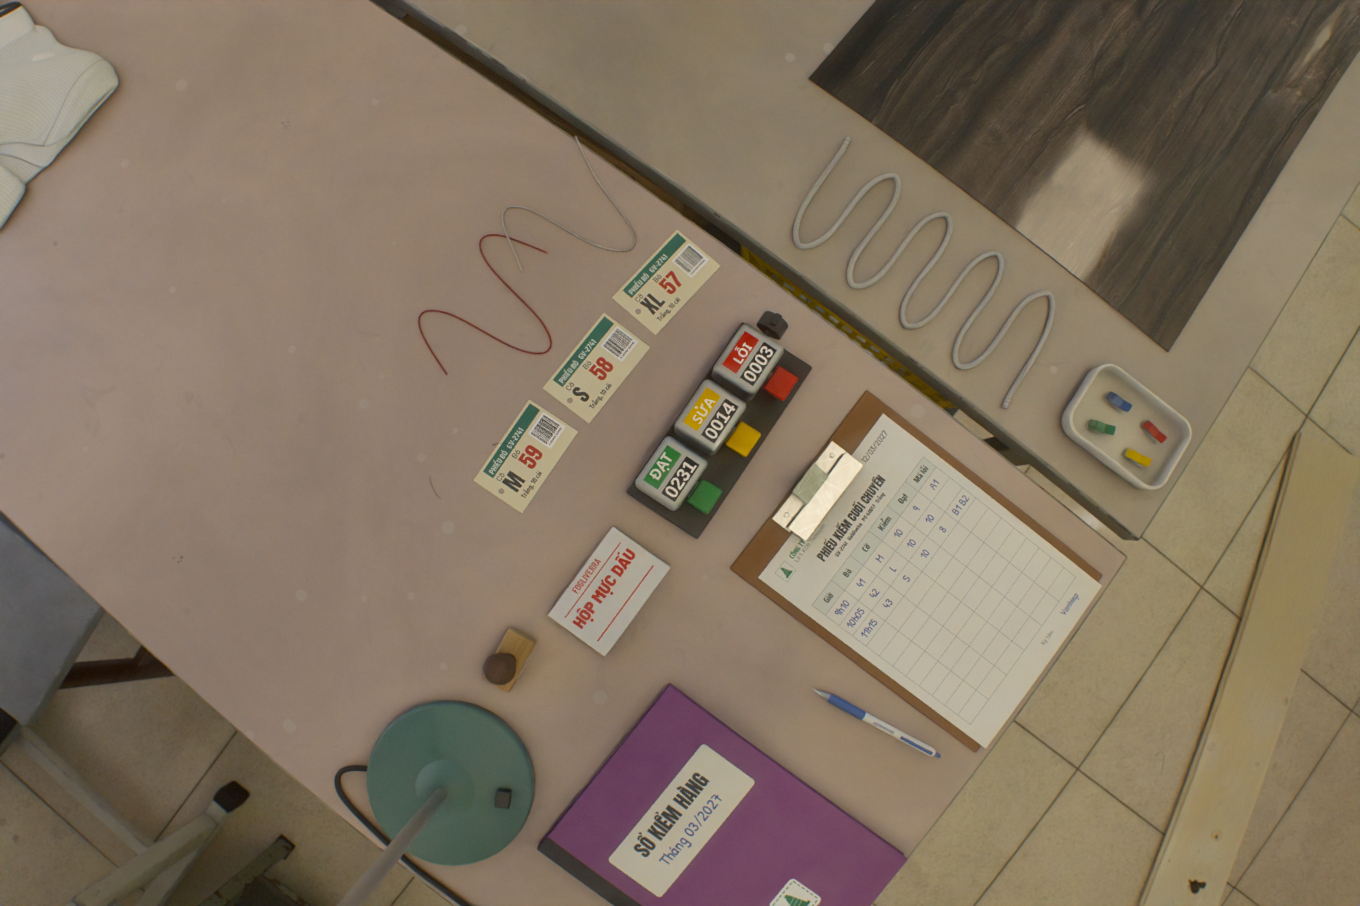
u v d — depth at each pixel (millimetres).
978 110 844
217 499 805
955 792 785
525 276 827
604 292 826
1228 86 851
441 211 833
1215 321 829
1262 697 1638
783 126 843
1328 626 1671
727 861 764
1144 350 825
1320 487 1680
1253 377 1719
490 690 791
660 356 821
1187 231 835
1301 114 849
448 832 756
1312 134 850
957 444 815
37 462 807
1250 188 840
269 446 810
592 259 829
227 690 788
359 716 788
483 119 842
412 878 1615
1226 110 848
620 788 770
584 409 815
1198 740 1648
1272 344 1726
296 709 787
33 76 819
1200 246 834
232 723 786
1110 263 831
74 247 828
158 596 796
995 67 849
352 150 838
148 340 819
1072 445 816
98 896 1197
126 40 850
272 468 808
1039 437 816
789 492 807
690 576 802
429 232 831
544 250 830
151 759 1629
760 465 812
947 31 852
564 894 774
